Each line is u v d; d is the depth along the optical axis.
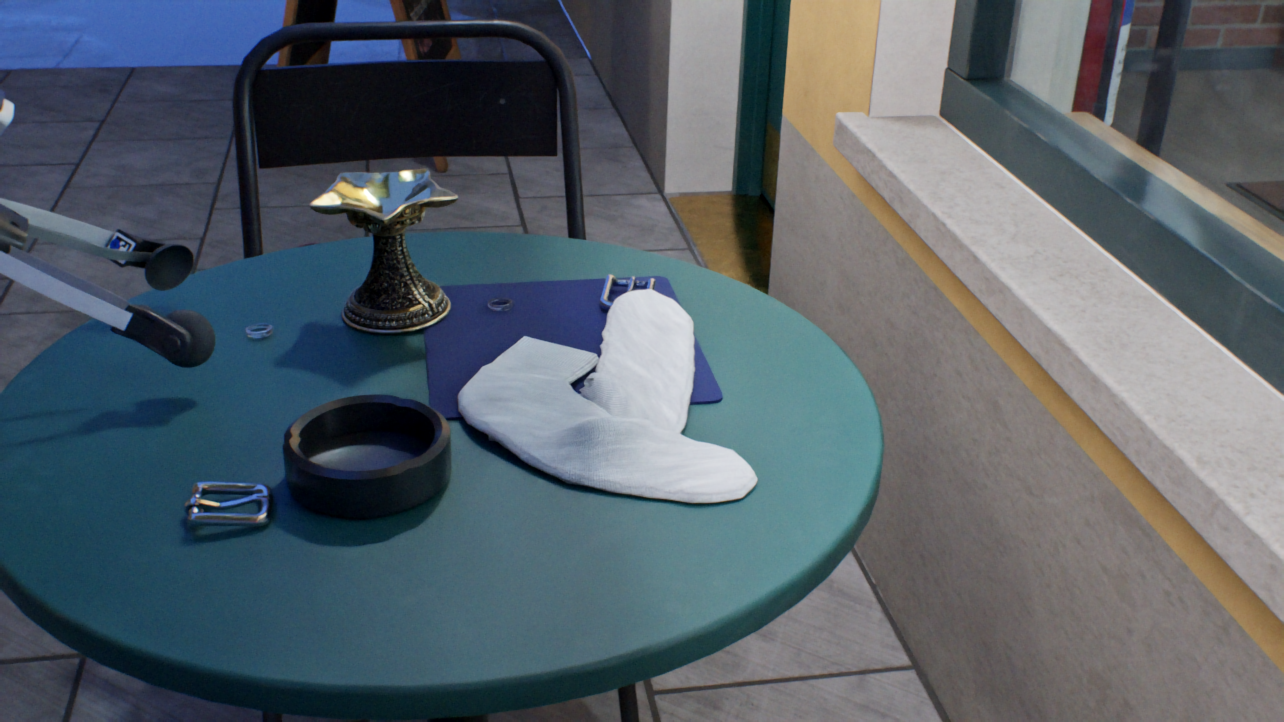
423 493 0.801
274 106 1.587
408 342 0.999
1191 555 1.143
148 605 0.716
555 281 1.099
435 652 0.689
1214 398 1.165
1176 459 1.088
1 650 1.761
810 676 1.765
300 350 0.982
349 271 1.110
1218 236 1.317
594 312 1.048
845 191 1.980
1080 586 1.339
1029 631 1.458
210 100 3.932
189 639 0.693
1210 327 1.272
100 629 0.698
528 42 1.618
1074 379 1.248
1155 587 1.202
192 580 0.736
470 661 0.684
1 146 3.518
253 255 1.559
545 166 3.501
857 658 1.796
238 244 2.984
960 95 1.806
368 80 1.610
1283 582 0.961
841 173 1.994
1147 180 1.458
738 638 0.734
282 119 1.597
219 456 0.850
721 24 3.180
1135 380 1.191
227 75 4.163
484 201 3.265
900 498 1.825
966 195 1.599
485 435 0.882
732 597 0.737
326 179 3.367
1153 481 1.124
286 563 0.753
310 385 0.936
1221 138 3.876
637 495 0.820
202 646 0.688
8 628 1.801
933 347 1.681
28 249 2.932
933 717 1.699
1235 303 1.232
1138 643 1.236
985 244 1.464
